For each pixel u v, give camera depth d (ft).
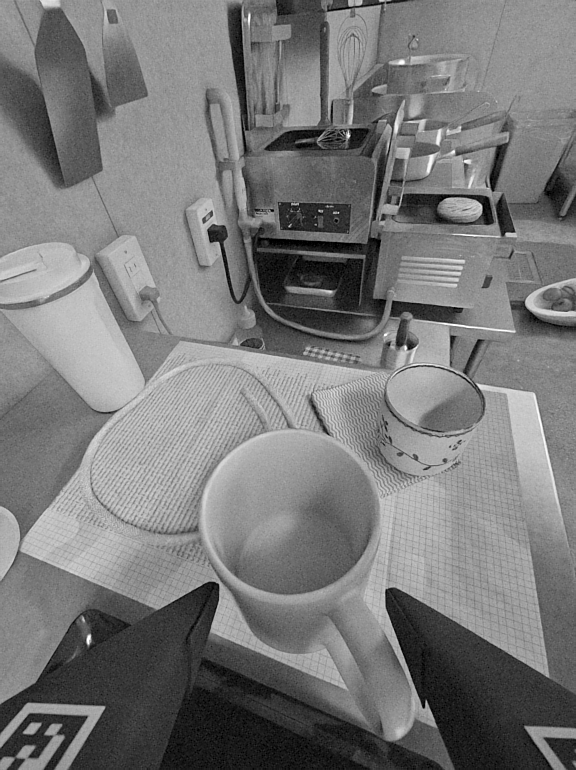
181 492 1.059
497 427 1.123
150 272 2.029
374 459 1.042
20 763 0.207
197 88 2.135
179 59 1.941
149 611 0.847
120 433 1.241
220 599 0.850
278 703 0.685
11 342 1.345
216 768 0.648
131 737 0.233
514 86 7.713
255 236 3.054
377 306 3.381
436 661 0.313
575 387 4.455
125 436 1.229
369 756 0.636
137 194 1.825
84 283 0.994
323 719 0.656
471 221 3.037
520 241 7.216
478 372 4.779
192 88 2.091
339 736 0.653
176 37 1.889
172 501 1.041
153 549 0.948
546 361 4.812
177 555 0.932
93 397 1.238
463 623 0.776
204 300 2.668
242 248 3.139
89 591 0.889
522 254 6.954
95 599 0.875
